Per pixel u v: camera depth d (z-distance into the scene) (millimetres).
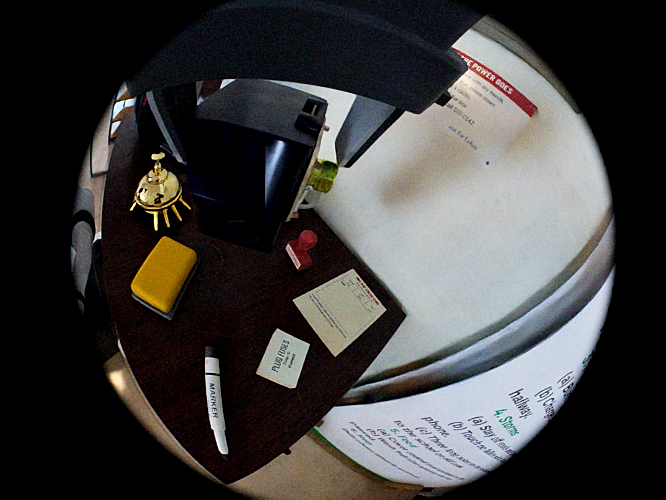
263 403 174
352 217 427
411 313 402
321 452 612
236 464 101
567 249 192
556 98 127
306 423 179
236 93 76
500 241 269
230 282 253
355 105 91
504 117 208
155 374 123
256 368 199
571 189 168
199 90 1132
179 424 101
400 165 338
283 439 152
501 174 243
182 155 76
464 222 299
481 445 211
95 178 645
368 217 405
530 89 157
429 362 403
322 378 231
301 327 267
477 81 210
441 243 332
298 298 294
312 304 299
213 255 262
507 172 236
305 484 438
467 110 240
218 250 272
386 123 76
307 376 224
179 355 157
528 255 242
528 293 250
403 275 392
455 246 318
